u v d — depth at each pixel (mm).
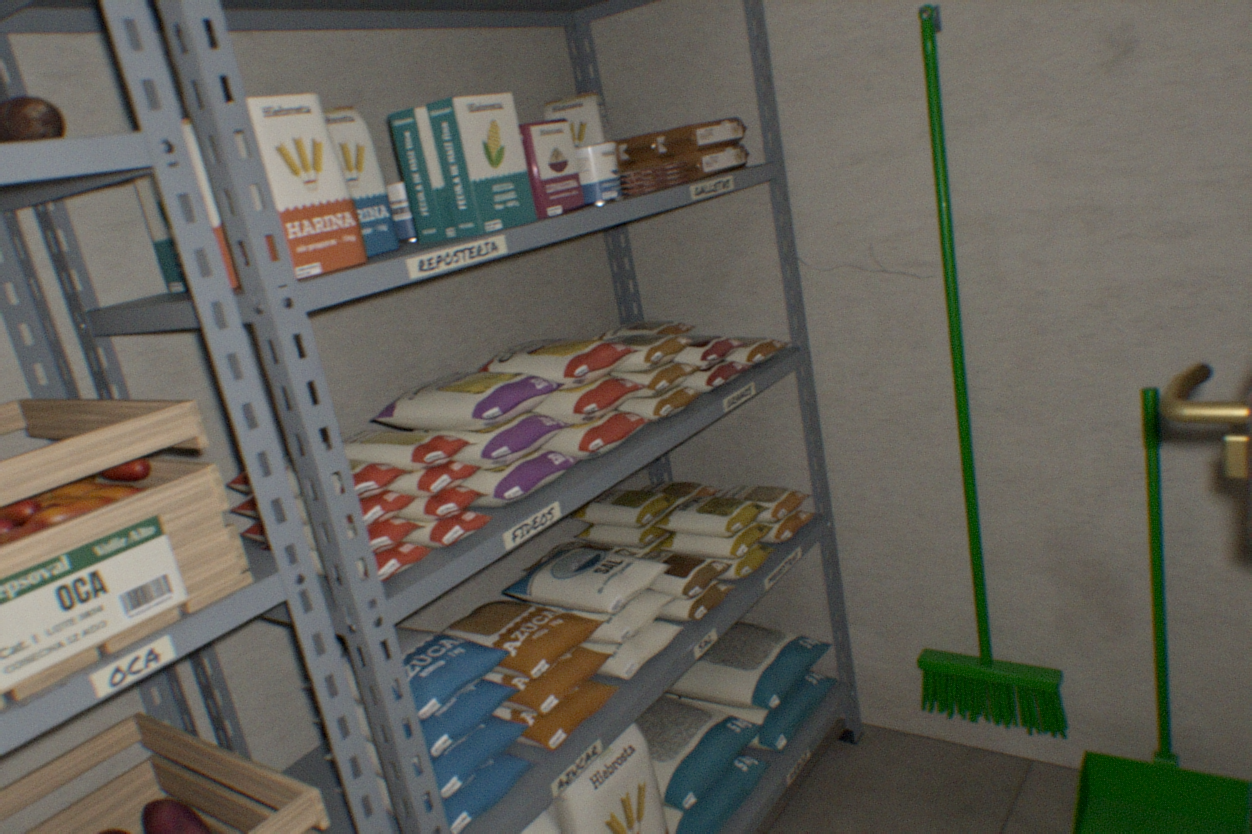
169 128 864
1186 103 1441
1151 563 1630
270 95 1446
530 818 1265
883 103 1696
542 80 1929
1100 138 1521
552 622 1382
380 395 1617
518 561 1892
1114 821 1745
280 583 963
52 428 1097
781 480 2080
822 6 1703
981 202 1655
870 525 1989
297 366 972
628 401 1577
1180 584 1671
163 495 875
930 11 1569
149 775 1262
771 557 1839
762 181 1738
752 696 1865
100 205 1252
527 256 1901
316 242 1030
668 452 2238
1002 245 1658
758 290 1962
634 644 1520
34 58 1188
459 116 1183
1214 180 1452
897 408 1869
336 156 1052
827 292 1875
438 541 1175
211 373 1377
